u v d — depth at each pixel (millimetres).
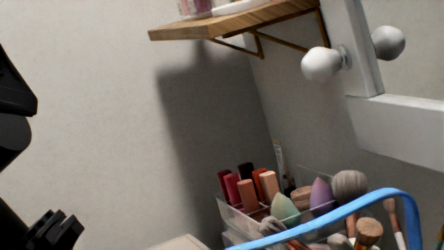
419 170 1054
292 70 1388
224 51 1584
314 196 1119
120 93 1537
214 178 1599
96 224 1545
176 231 1587
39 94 1498
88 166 1532
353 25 1008
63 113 1512
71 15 1502
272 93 1528
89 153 1531
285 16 1175
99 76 1524
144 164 1560
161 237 1580
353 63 1032
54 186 1518
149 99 1553
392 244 1213
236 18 1108
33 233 702
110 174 1544
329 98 1271
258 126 1614
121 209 1555
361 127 1072
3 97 579
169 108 1564
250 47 1566
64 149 1518
